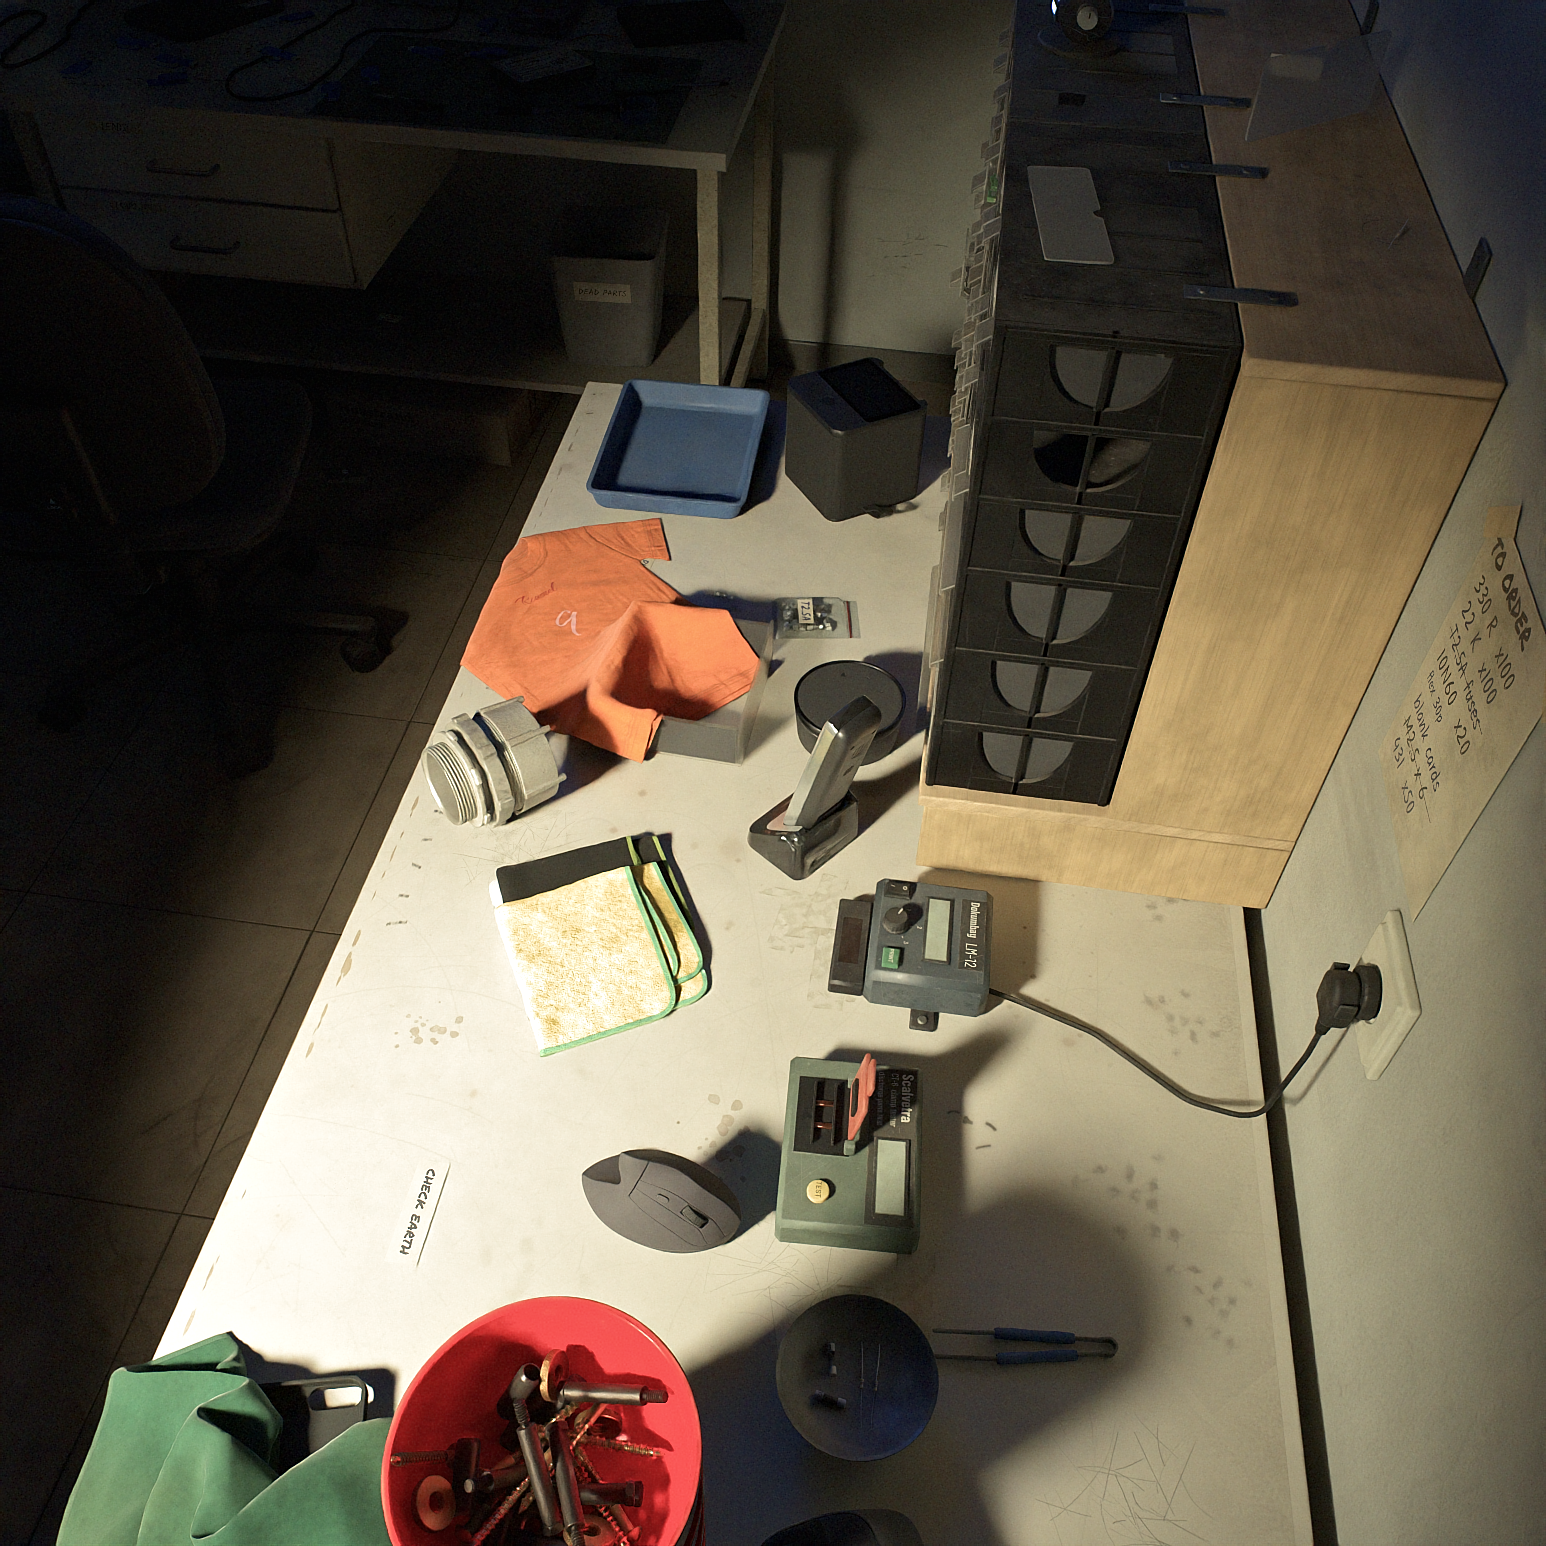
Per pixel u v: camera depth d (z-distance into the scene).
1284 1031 1.103
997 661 1.133
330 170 2.304
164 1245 1.738
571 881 1.178
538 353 2.840
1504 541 0.799
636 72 2.364
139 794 2.255
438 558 2.693
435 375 2.787
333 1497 0.834
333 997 1.110
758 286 2.987
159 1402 0.886
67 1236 1.743
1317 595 0.950
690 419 1.688
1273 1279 0.968
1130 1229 0.991
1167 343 0.850
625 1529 0.691
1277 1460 0.886
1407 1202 0.826
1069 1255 0.976
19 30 2.438
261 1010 1.978
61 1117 1.856
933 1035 1.098
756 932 1.163
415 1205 0.990
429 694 2.431
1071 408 0.891
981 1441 0.890
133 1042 1.938
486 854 1.215
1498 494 0.819
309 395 3.078
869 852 1.226
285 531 2.585
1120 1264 0.973
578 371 2.796
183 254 2.445
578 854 1.194
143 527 2.007
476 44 2.435
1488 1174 0.728
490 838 1.228
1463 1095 0.769
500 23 2.515
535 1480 0.679
